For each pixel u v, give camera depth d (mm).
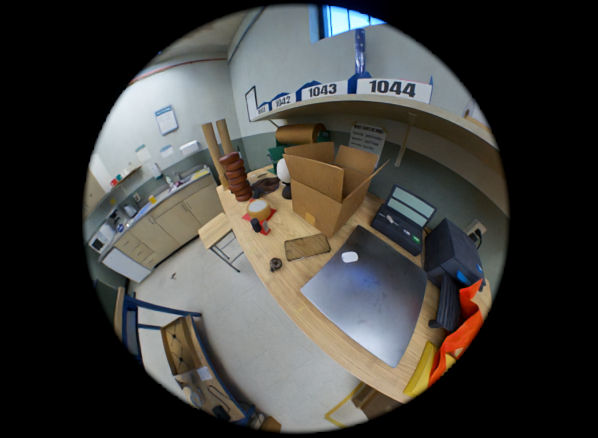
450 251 133
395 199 350
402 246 299
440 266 153
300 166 271
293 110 405
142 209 725
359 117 383
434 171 243
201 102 778
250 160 1804
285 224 431
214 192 1329
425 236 322
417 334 101
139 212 683
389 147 366
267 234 396
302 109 388
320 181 258
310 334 176
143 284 674
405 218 335
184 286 883
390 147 362
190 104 688
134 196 627
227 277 1056
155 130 532
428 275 191
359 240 306
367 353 117
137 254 620
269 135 1013
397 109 149
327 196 282
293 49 242
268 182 624
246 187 536
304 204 386
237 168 429
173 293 773
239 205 541
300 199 388
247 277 1073
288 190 531
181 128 814
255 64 450
